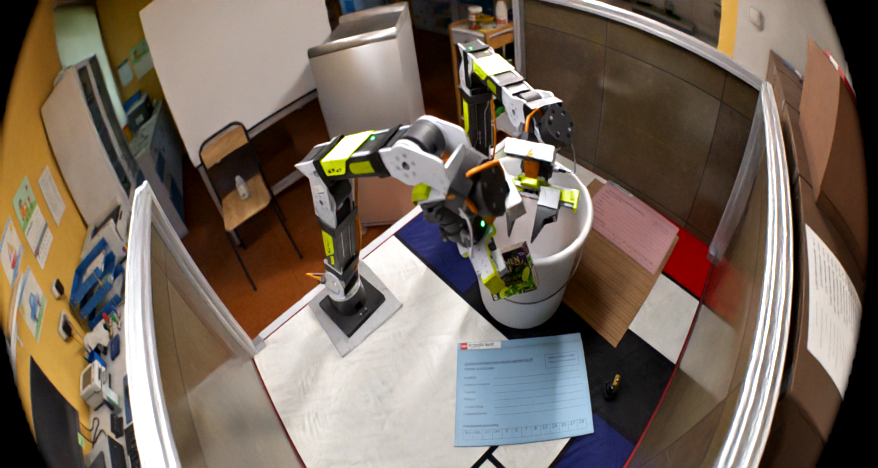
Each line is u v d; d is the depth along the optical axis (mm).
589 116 1074
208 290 699
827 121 186
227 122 1959
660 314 765
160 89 3303
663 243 901
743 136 612
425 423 712
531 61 1153
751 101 544
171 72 1531
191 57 1589
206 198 3002
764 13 717
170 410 278
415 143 441
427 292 952
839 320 119
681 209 913
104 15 2109
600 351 747
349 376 813
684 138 801
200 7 1477
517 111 649
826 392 89
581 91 1049
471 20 2303
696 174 812
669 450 340
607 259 914
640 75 835
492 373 764
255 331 1886
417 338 862
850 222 143
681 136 807
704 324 565
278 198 2742
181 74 1588
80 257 1101
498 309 799
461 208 437
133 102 2853
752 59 919
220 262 2340
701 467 200
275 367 846
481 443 657
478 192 420
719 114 659
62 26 962
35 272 607
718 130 683
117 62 2609
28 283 510
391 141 478
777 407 150
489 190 430
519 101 628
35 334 472
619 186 1096
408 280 988
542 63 1119
